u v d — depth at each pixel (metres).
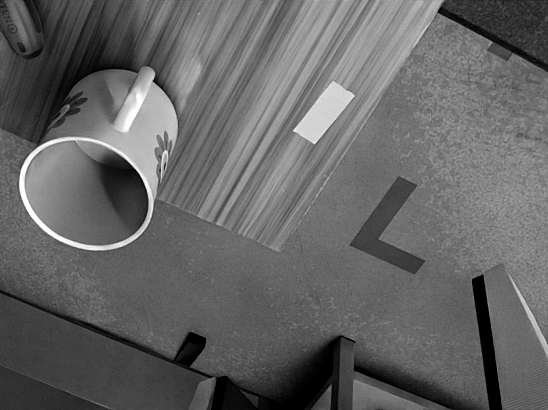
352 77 0.569
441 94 1.567
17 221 1.839
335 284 1.863
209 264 1.861
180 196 0.640
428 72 1.543
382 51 0.556
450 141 1.625
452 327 1.909
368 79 0.569
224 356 2.028
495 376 0.097
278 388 2.079
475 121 1.594
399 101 1.584
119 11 0.555
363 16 0.542
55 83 0.591
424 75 1.548
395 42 0.551
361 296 1.877
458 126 1.604
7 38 0.549
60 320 1.970
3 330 1.870
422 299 1.867
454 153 1.640
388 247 1.789
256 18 0.550
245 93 0.583
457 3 1.454
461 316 1.887
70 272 1.913
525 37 1.478
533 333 0.098
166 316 1.967
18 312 1.929
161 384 1.967
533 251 1.763
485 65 1.524
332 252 1.811
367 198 1.721
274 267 1.850
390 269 1.824
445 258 1.794
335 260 1.823
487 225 1.734
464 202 1.705
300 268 1.845
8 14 0.534
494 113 1.580
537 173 1.649
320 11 0.543
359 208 1.737
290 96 0.582
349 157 1.667
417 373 2.007
